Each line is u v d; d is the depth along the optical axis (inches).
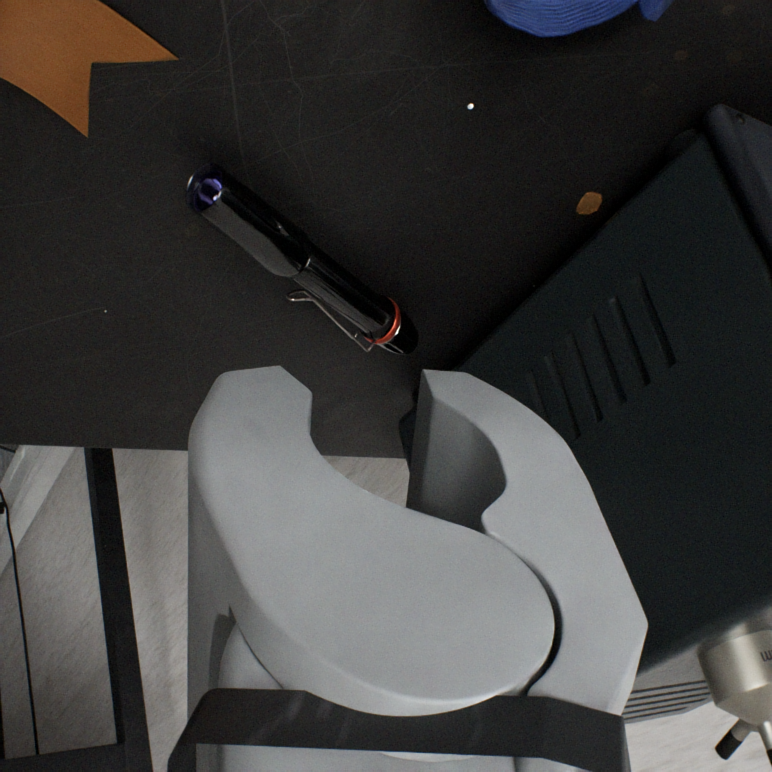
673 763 25.98
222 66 10.60
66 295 13.13
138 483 58.75
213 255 13.26
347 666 5.50
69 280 12.89
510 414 8.44
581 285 14.64
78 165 11.24
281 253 12.47
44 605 73.03
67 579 68.89
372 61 11.11
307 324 15.30
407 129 12.20
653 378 13.46
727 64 12.79
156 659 55.02
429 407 9.01
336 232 13.55
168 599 54.10
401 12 10.63
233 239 12.02
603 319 14.25
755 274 12.30
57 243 12.24
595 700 5.46
